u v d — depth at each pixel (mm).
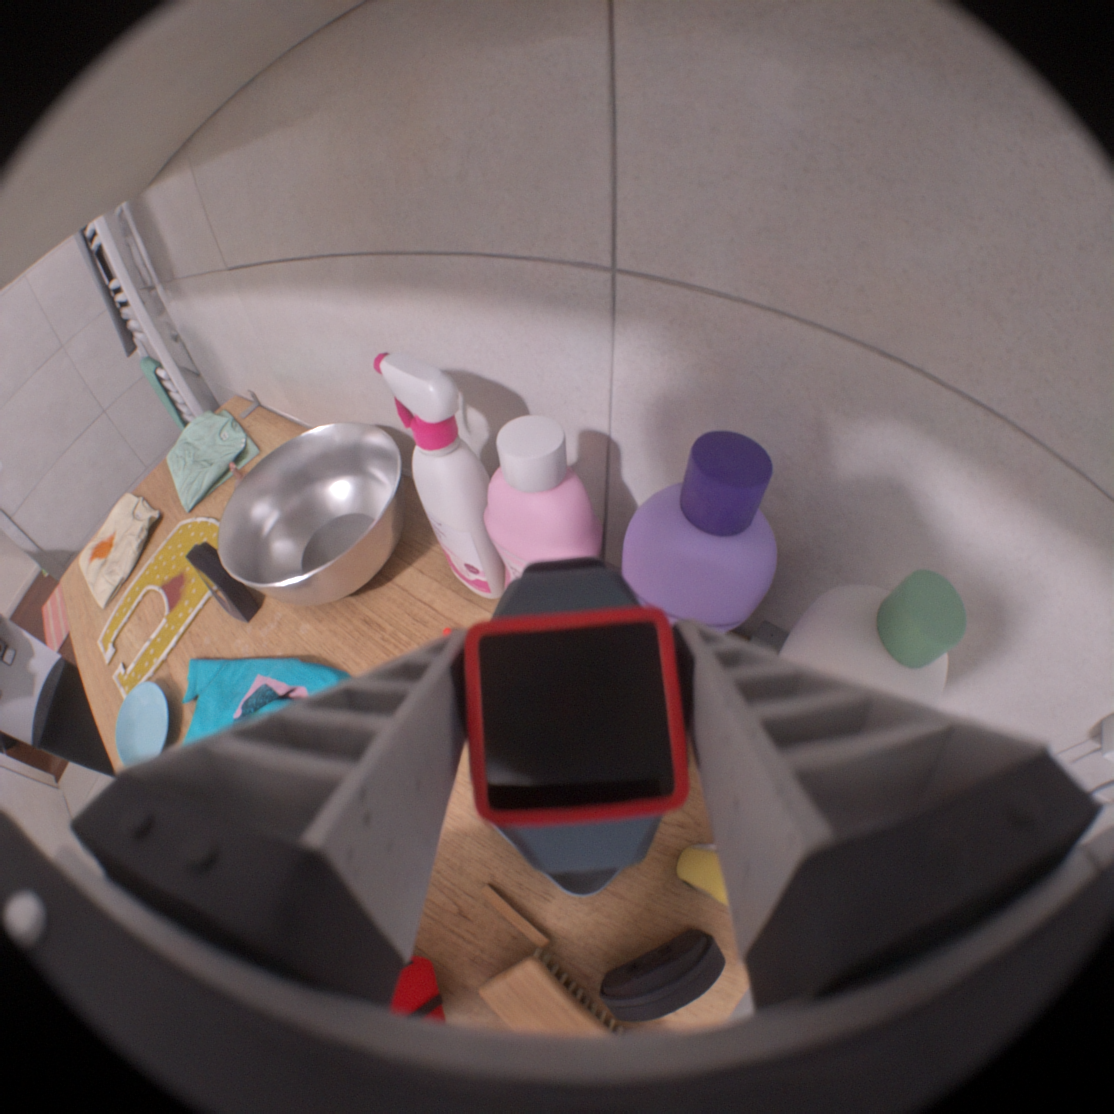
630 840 74
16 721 503
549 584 97
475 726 73
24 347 539
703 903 270
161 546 522
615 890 284
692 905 270
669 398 272
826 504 258
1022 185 64
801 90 95
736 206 157
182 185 317
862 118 91
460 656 81
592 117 151
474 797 68
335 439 487
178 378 785
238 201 307
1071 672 181
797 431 234
